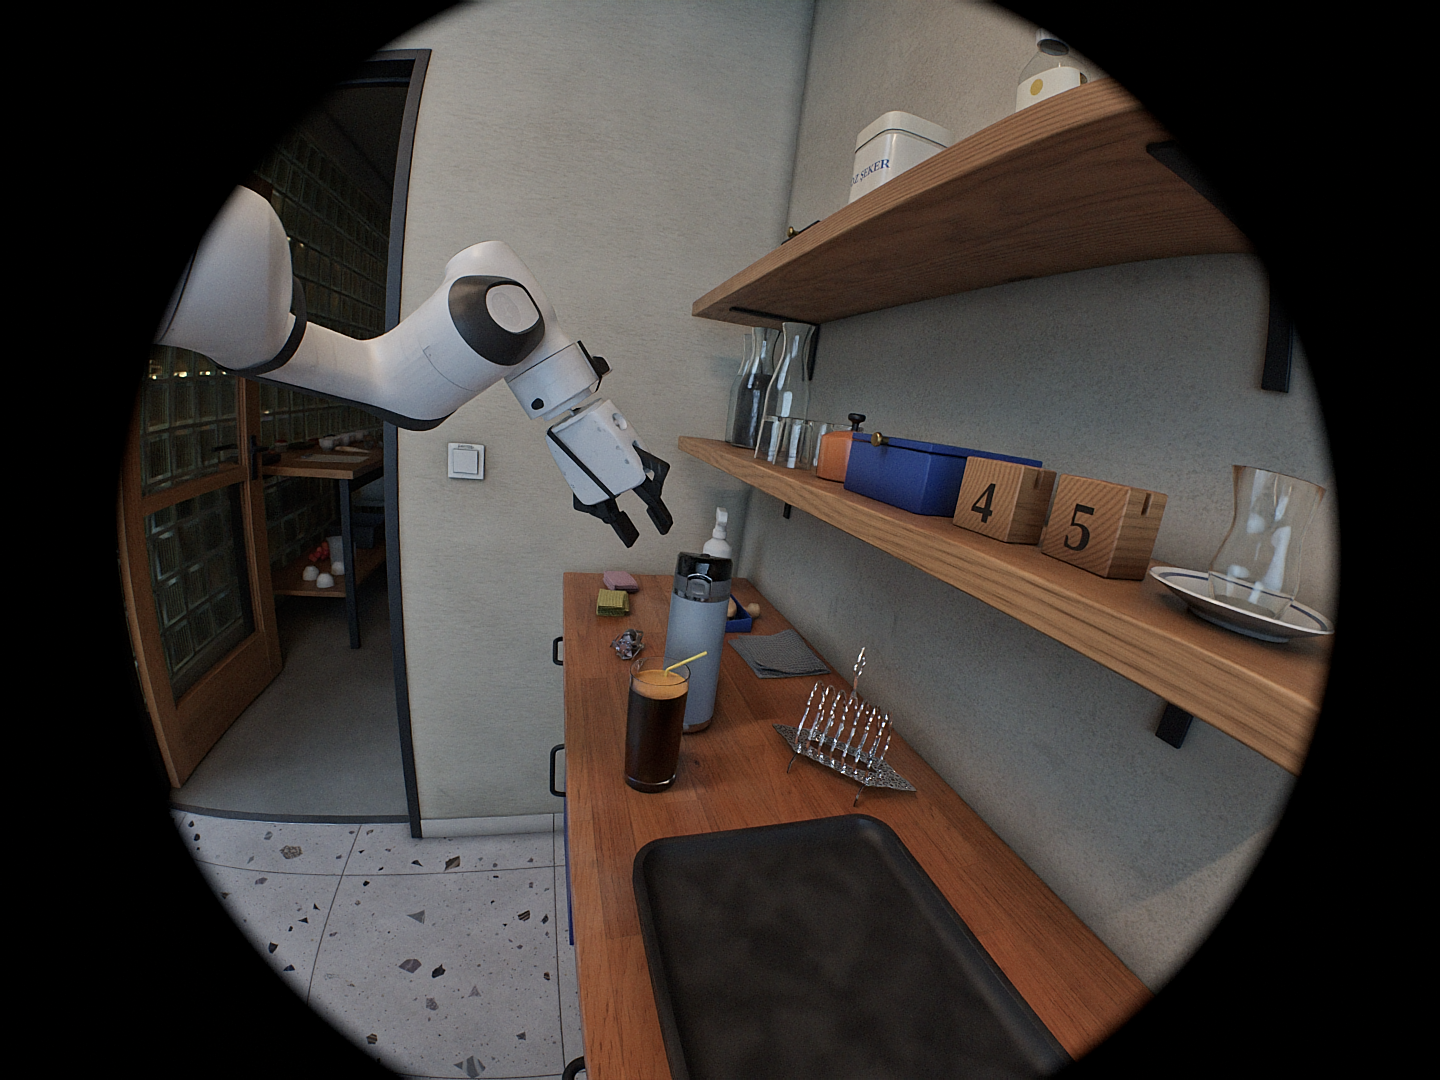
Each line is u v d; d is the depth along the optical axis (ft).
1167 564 1.417
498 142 3.560
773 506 4.352
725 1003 1.217
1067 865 1.689
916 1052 1.117
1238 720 0.657
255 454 6.226
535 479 4.362
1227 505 1.289
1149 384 1.511
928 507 1.646
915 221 1.606
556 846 5.188
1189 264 1.352
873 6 2.953
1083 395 1.745
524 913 4.384
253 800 4.862
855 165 2.051
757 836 1.749
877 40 2.943
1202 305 1.329
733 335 4.485
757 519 4.686
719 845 1.705
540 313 1.659
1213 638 0.776
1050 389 1.879
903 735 2.633
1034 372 1.950
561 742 5.127
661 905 1.479
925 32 2.478
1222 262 1.246
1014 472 1.332
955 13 2.217
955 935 1.439
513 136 3.576
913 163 1.868
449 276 1.552
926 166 1.374
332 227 10.084
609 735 2.343
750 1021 1.177
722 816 1.952
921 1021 1.200
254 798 4.892
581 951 1.355
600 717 2.467
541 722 5.005
